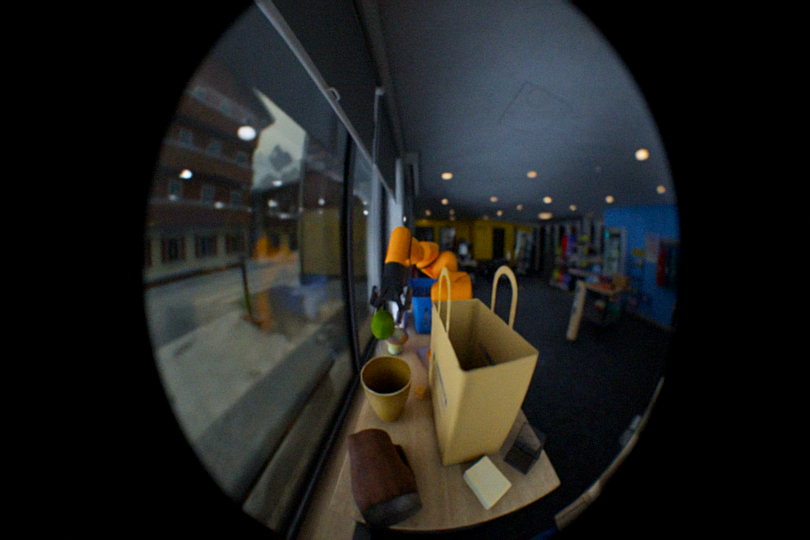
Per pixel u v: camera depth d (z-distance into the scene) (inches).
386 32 19.70
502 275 187.77
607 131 22.62
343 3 7.50
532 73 22.92
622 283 49.82
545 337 77.81
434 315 18.71
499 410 8.90
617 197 60.25
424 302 33.25
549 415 32.09
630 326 45.37
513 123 47.03
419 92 40.53
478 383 8.44
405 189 108.95
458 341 21.00
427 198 185.26
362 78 20.84
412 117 53.60
